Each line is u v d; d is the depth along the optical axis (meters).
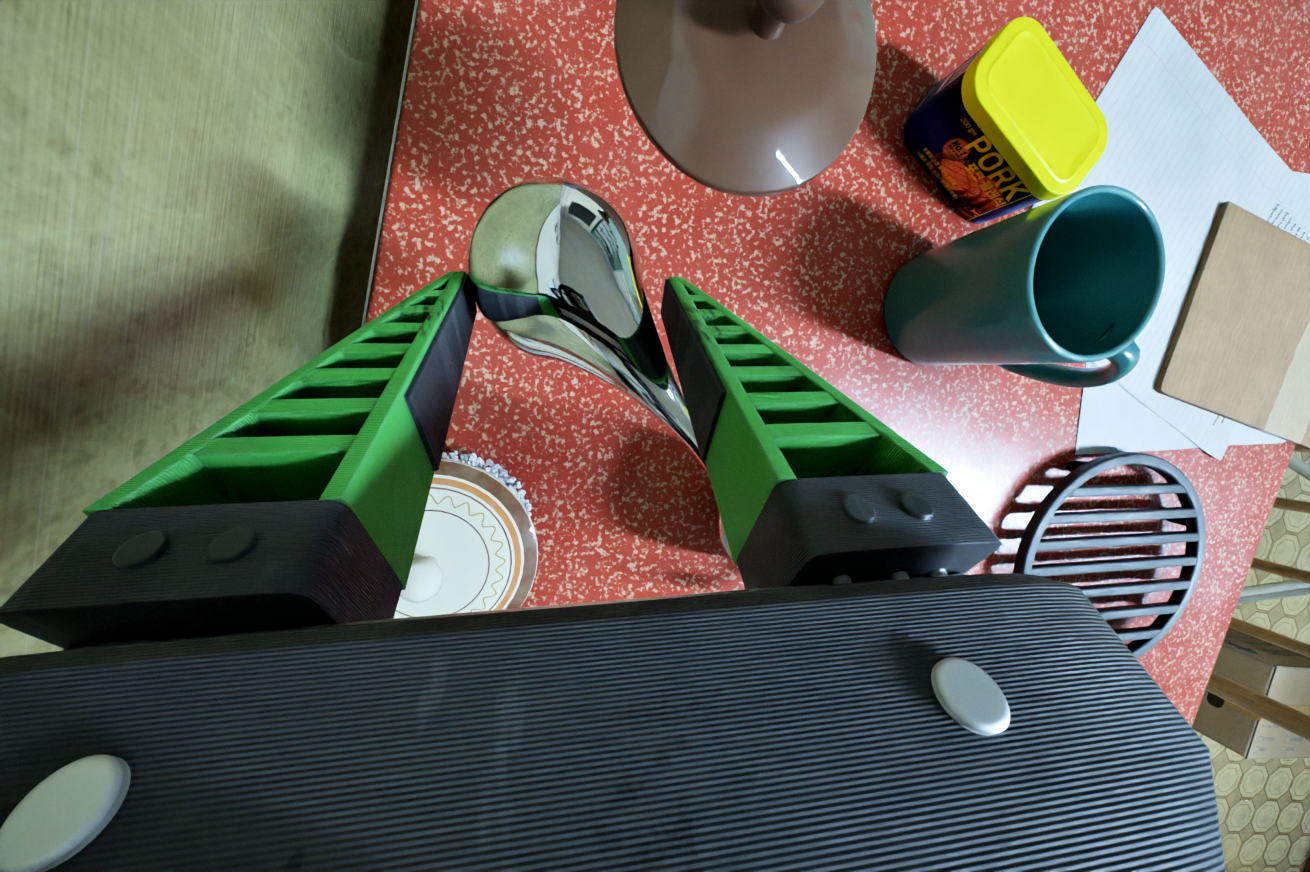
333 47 0.205
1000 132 0.225
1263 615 1.501
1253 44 0.302
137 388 0.145
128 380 0.141
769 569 0.063
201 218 0.155
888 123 0.264
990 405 0.303
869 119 0.261
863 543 0.053
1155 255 0.201
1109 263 0.218
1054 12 0.273
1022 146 0.227
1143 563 0.324
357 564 0.054
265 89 0.171
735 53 0.120
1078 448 0.321
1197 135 0.303
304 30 0.185
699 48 0.119
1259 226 0.318
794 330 0.271
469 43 0.220
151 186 0.135
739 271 0.260
